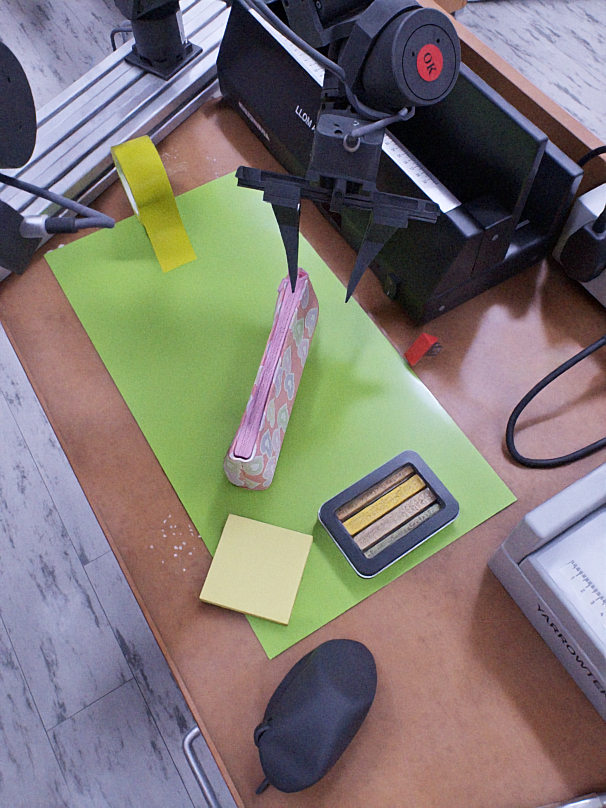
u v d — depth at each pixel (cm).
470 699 53.0
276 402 61.2
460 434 63.8
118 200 78.8
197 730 63.1
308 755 46.2
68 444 63.9
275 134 77.1
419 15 46.3
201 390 66.3
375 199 57.1
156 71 82.6
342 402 65.5
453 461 62.5
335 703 46.7
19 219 33.5
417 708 52.7
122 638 143.8
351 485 59.2
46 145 77.5
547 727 52.0
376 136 47.6
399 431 64.0
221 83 84.0
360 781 50.4
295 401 65.6
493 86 74.0
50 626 145.1
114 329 69.9
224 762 51.0
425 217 57.0
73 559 152.0
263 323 70.1
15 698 138.4
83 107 80.5
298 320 63.7
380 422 64.5
